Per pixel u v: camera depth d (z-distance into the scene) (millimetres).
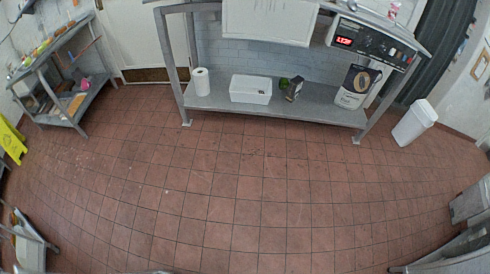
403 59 605
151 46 1169
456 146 1462
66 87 1181
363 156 1232
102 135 1159
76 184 899
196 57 1196
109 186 948
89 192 893
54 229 650
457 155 1365
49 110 967
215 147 1186
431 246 783
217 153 1163
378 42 585
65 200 808
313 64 1264
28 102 1091
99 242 730
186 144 1181
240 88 1224
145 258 751
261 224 937
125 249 752
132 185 980
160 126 1248
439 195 1044
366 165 1189
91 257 655
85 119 1236
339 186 1088
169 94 1441
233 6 562
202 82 1065
